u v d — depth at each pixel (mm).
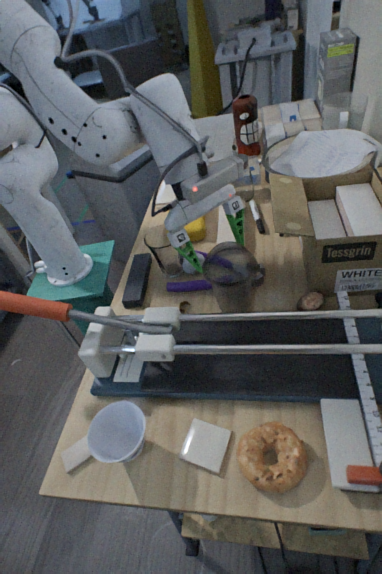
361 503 390
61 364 1648
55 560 1087
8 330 1892
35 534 1150
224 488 428
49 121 436
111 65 3620
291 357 512
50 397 1526
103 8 4947
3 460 1359
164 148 466
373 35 888
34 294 863
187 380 519
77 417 537
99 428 459
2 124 633
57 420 1438
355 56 1060
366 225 553
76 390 1526
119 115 445
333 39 1023
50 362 1670
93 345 512
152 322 526
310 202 674
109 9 4947
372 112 921
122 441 484
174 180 489
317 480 414
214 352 478
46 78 413
